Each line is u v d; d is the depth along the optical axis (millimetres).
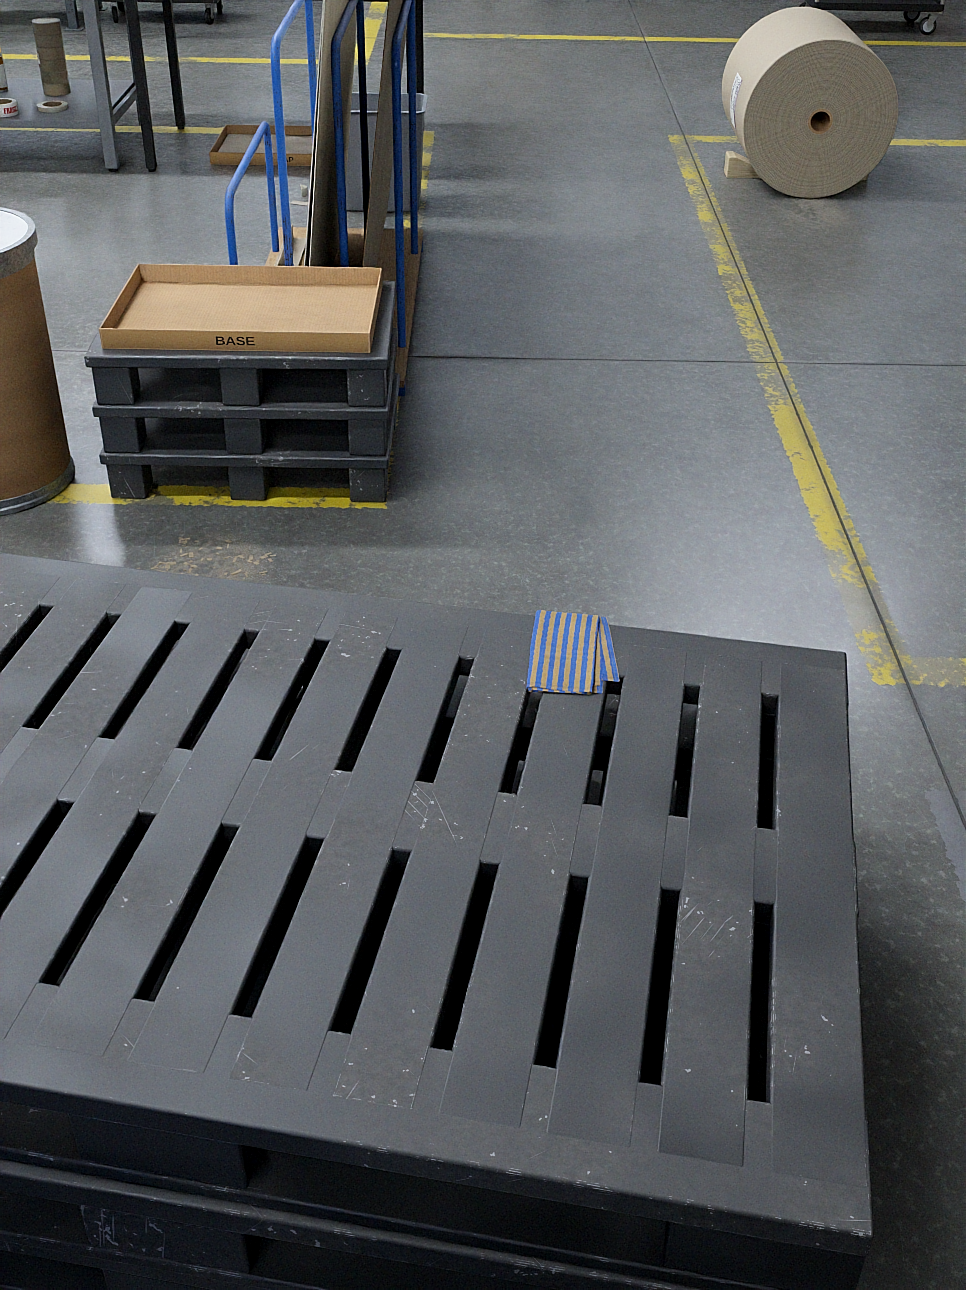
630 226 5190
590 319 4437
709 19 8334
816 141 5369
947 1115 1997
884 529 3370
